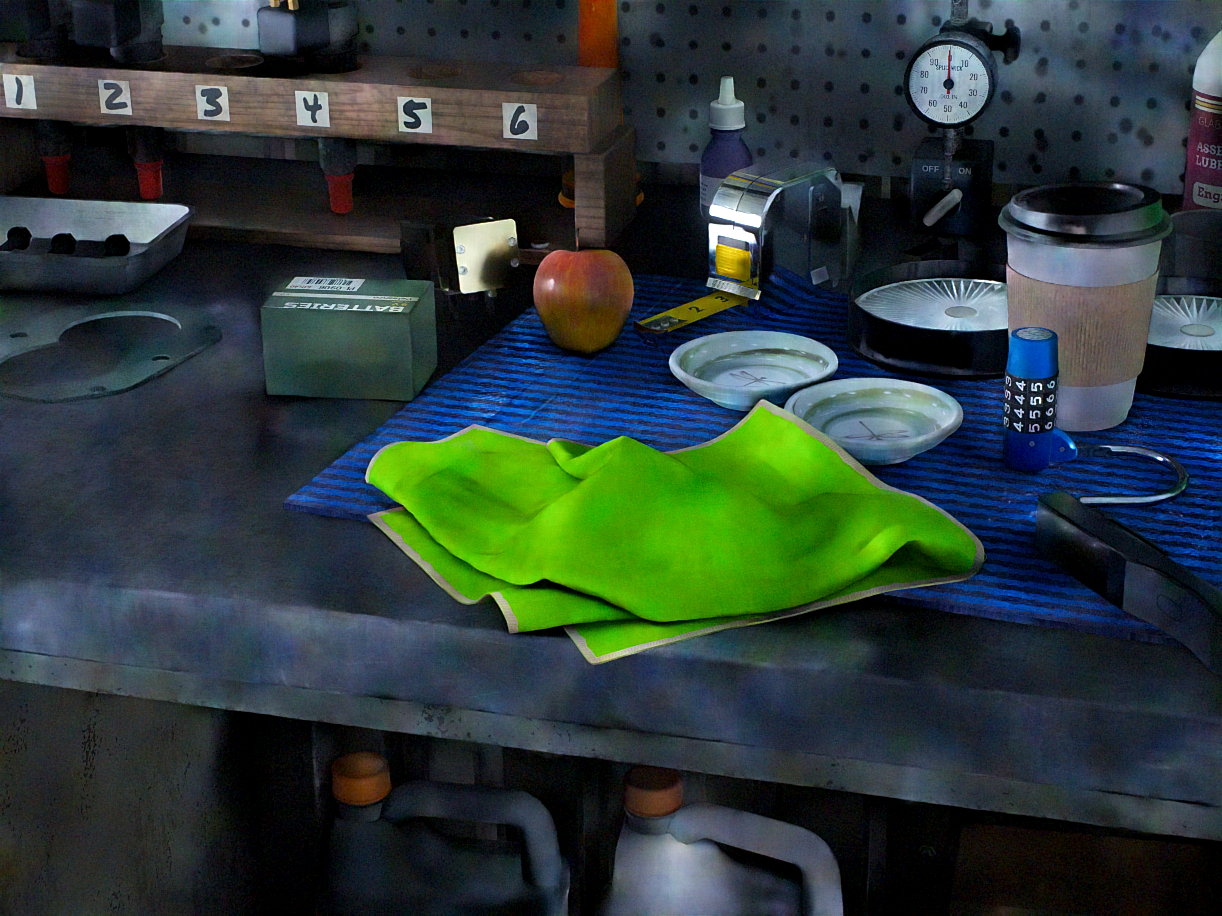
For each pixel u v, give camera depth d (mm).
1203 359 1321
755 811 2009
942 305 1434
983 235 1640
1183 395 1331
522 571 1108
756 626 1091
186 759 1856
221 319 1502
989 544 1159
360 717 1198
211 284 1567
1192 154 1573
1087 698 1022
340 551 1175
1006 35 1596
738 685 1064
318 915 1782
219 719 1910
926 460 1258
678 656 1068
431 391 1365
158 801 1814
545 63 1747
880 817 1974
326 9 1587
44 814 1639
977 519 1186
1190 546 1153
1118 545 1093
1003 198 1725
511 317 1496
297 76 1608
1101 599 1100
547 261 1404
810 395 1292
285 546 1181
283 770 1974
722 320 1471
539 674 1092
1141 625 1075
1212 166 1560
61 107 1660
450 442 1285
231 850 1958
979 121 1672
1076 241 1234
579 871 2086
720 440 1279
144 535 1196
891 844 1984
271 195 1717
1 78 1665
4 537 1197
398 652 1109
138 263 1543
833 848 2003
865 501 1148
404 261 1541
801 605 1105
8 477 1269
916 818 1969
